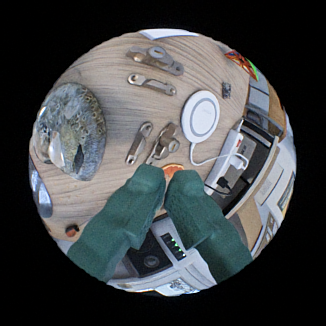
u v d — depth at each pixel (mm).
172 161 194
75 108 60
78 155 81
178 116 145
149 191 51
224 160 267
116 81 80
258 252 169
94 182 134
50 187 87
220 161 279
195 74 113
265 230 346
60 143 63
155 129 140
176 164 200
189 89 126
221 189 503
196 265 295
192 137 171
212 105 152
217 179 297
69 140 68
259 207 611
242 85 171
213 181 302
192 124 155
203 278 216
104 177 139
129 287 100
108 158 127
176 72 97
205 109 150
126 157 140
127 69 76
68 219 134
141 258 143
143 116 121
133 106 107
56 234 119
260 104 1220
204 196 55
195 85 125
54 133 55
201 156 236
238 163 239
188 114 140
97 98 81
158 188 54
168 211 64
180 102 133
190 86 123
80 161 85
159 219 307
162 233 269
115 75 75
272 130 481
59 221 119
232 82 151
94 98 75
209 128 181
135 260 134
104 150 111
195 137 175
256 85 1085
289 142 841
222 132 230
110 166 135
